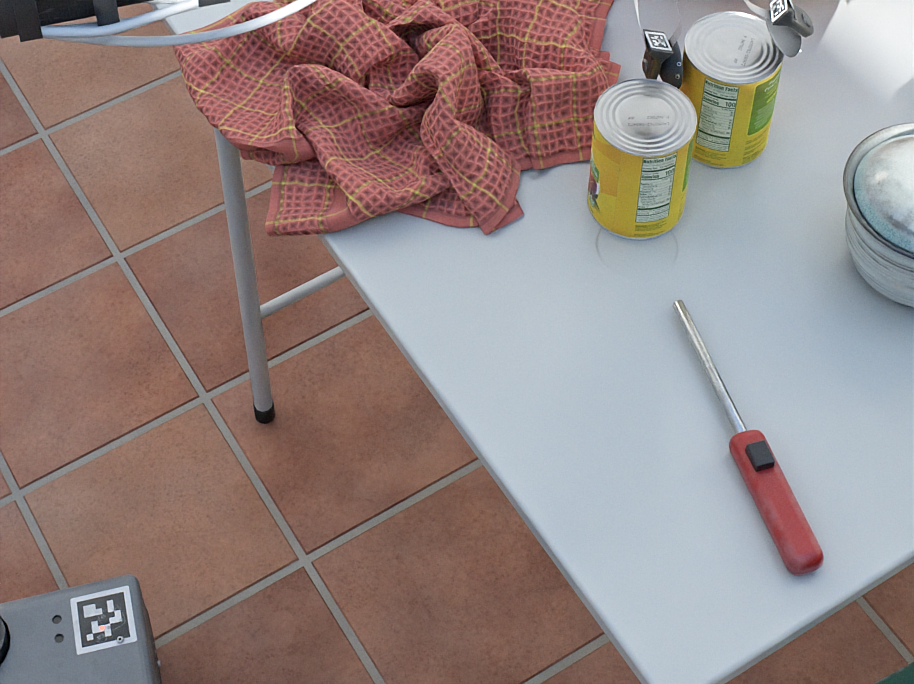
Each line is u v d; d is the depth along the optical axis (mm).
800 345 1294
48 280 2260
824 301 1320
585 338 1308
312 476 2044
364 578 1953
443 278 1353
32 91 2491
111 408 2122
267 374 2035
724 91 1351
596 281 1343
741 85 1343
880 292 1304
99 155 2402
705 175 1409
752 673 1855
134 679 1721
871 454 1229
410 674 1874
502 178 1387
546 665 1873
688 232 1371
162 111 2452
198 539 1996
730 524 1198
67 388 2145
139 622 1763
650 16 1535
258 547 1985
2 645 1737
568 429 1256
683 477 1225
